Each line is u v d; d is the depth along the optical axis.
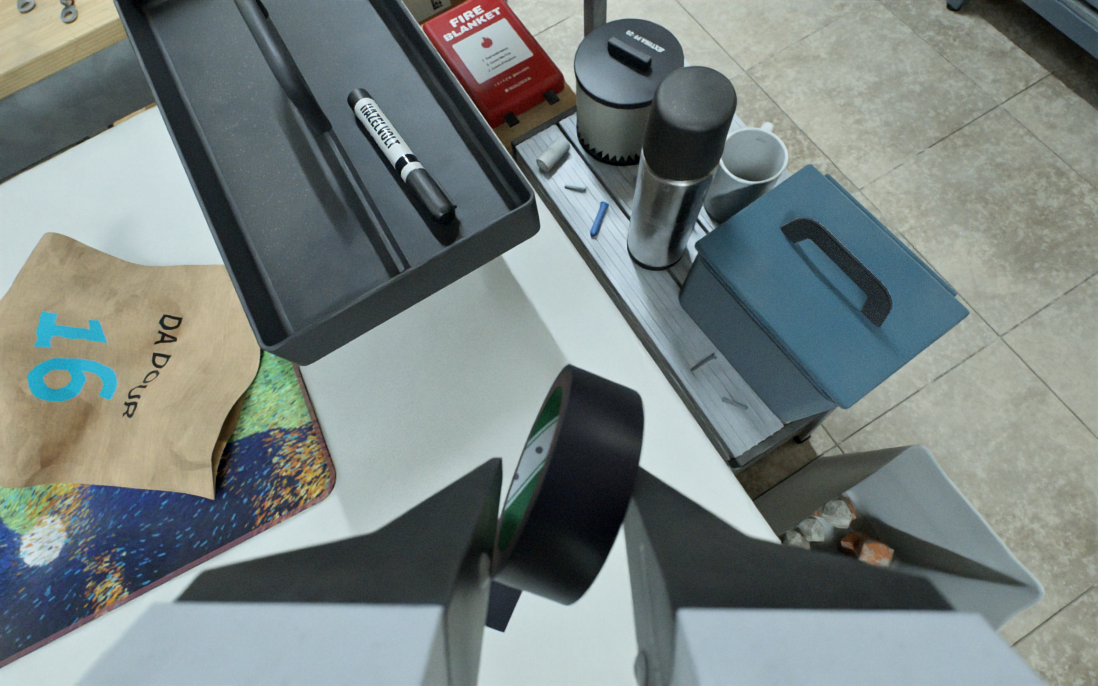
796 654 0.055
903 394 1.056
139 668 0.054
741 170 0.654
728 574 0.070
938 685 0.052
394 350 0.403
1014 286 1.106
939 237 1.153
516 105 0.926
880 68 1.302
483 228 0.286
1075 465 0.991
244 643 0.057
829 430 1.046
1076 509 0.968
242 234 0.337
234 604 0.062
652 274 0.643
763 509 0.897
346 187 0.345
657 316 0.626
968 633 0.058
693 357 0.607
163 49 0.396
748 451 0.570
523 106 0.938
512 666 0.331
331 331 0.290
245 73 0.383
